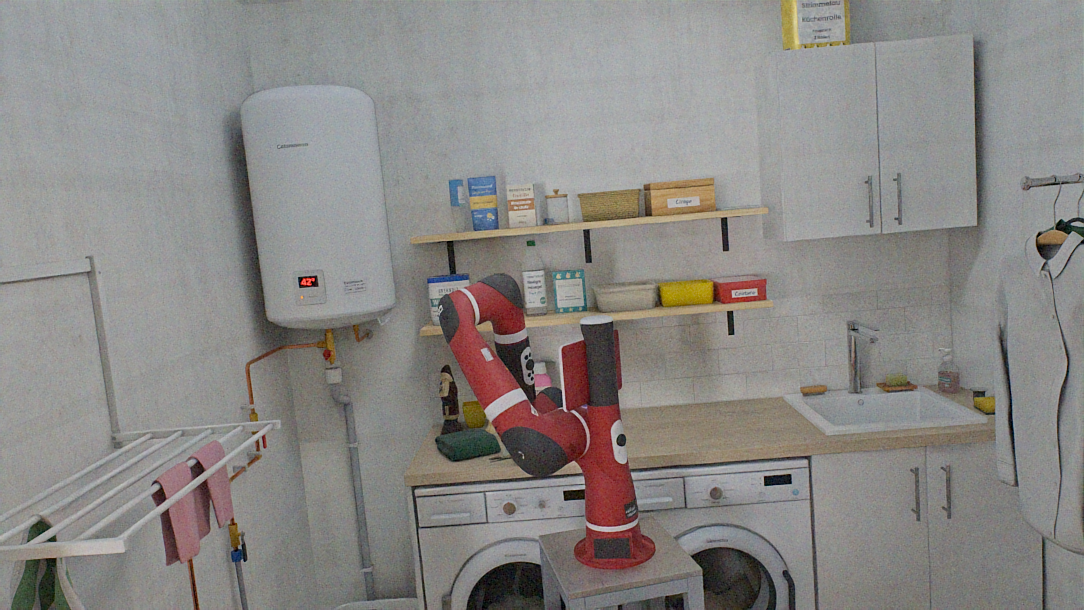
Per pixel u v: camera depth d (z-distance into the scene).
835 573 2.474
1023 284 1.988
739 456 2.420
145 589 1.914
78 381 1.721
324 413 3.034
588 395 1.963
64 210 1.722
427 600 2.488
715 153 2.893
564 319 2.721
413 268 2.962
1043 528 1.947
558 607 2.164
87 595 1.691
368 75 2.880
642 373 2.984
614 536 1.953
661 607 2.227
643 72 2.863
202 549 2.214
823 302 2.942
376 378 3.014
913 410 2.841
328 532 3.091
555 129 2.892
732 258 2.938
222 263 2.499
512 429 1.861
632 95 2.873
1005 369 2.080
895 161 2.591
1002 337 2.094
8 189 1.552
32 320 1.590
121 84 1.995
